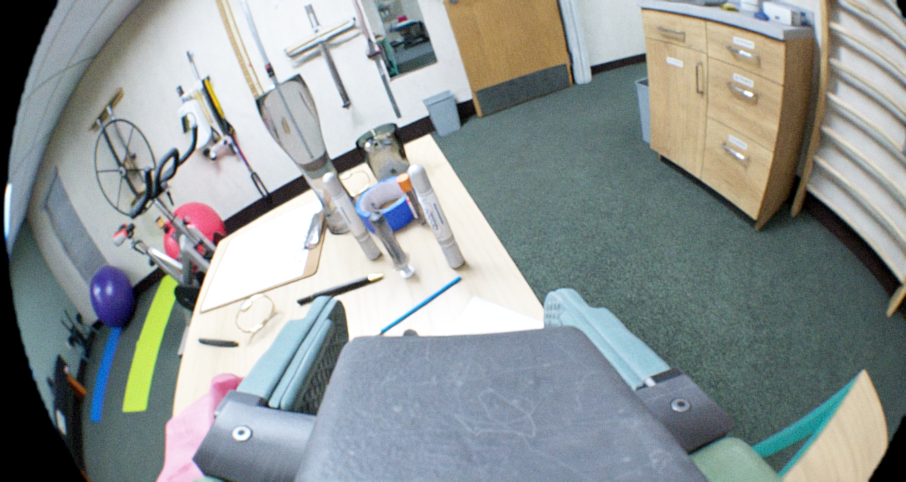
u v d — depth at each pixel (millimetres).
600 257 1290
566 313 113
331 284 426
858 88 482
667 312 1006
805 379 561
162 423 963
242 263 530
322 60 2095
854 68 460
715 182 1208
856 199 670
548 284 1266
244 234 621
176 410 281
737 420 614
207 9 1454
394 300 376
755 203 999
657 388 53
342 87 2249
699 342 873
